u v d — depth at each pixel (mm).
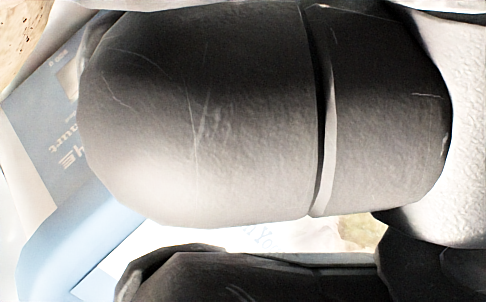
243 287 99
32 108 334
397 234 111
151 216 94
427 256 108
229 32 88
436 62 91
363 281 103
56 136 317
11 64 264
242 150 87
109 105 88
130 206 94
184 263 102
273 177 90
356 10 92
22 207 315
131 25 91
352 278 104
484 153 95
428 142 92
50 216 283
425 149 92
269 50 88
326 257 108
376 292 102
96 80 90
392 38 91
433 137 92
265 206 92
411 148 92
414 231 101
